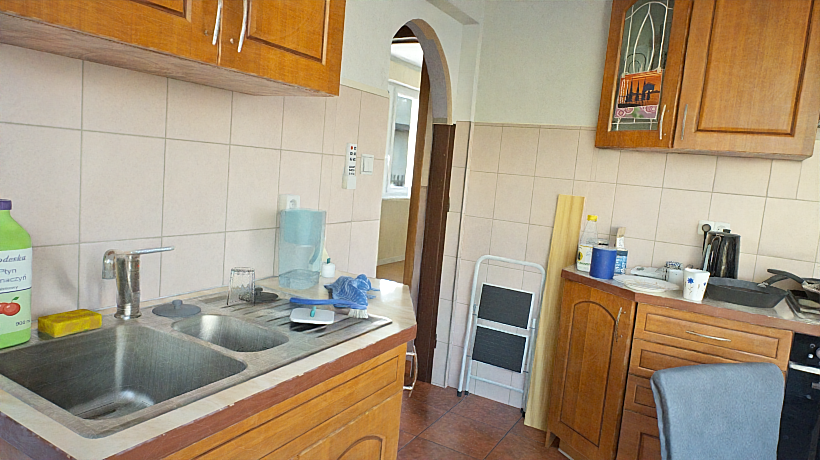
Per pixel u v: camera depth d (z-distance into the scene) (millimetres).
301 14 1256
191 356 1098
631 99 2363
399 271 6337
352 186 2011
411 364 3191
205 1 1029
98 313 1129
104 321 1171
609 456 2139
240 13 1104
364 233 2169
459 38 2907
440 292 3070
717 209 2391
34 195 1106
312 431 1074
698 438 1381
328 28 1343
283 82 1238
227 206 1546
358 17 1967
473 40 2895
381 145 2191
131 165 1278
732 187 2357
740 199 2345
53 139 1123
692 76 2141
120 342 1160
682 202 2460
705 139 2129
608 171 2615
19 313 993
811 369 1779
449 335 3055
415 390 3021
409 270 3211
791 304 2022
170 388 1129
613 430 2125
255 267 1672
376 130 2146
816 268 2222
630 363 2069
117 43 916
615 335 2092
